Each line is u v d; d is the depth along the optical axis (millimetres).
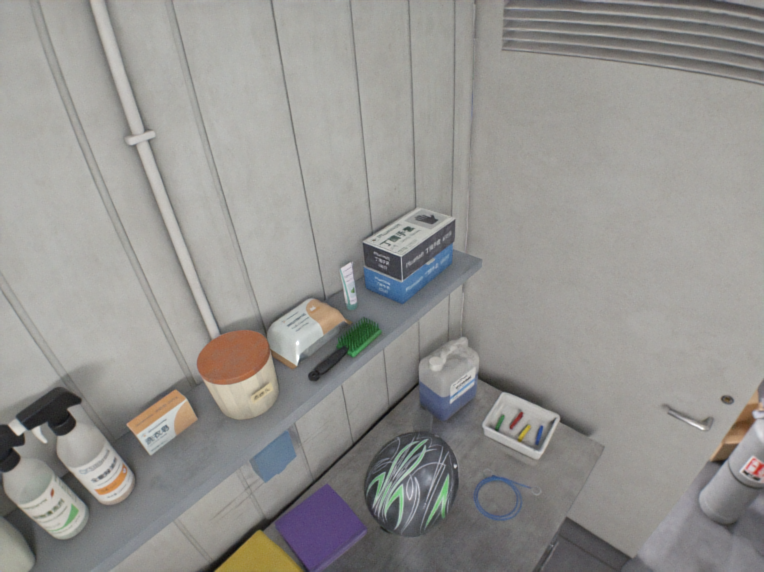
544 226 1358
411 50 1045
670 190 1047
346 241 1123
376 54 968
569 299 1423
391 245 1030
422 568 1151
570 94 1107
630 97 1008
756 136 857
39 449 706
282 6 758
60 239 629
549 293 1468
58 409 580
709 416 1249
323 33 845
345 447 1503
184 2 633
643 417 1430
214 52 702
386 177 1149
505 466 1384
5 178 544
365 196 1115
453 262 1207
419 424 1538
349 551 1201
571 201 1254
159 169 709
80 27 543
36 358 658
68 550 616
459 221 1525
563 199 1269
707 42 848
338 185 1030
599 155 1133
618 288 1280
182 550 1072
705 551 1783
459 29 1148
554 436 1459
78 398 605
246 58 748
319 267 1087
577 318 1436
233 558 1132
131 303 755
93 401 760
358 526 1226
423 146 1219
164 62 649
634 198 1122
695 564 1745
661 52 912
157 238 750
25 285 611
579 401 1604
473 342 1868
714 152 935
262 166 858
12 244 579
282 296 1025
